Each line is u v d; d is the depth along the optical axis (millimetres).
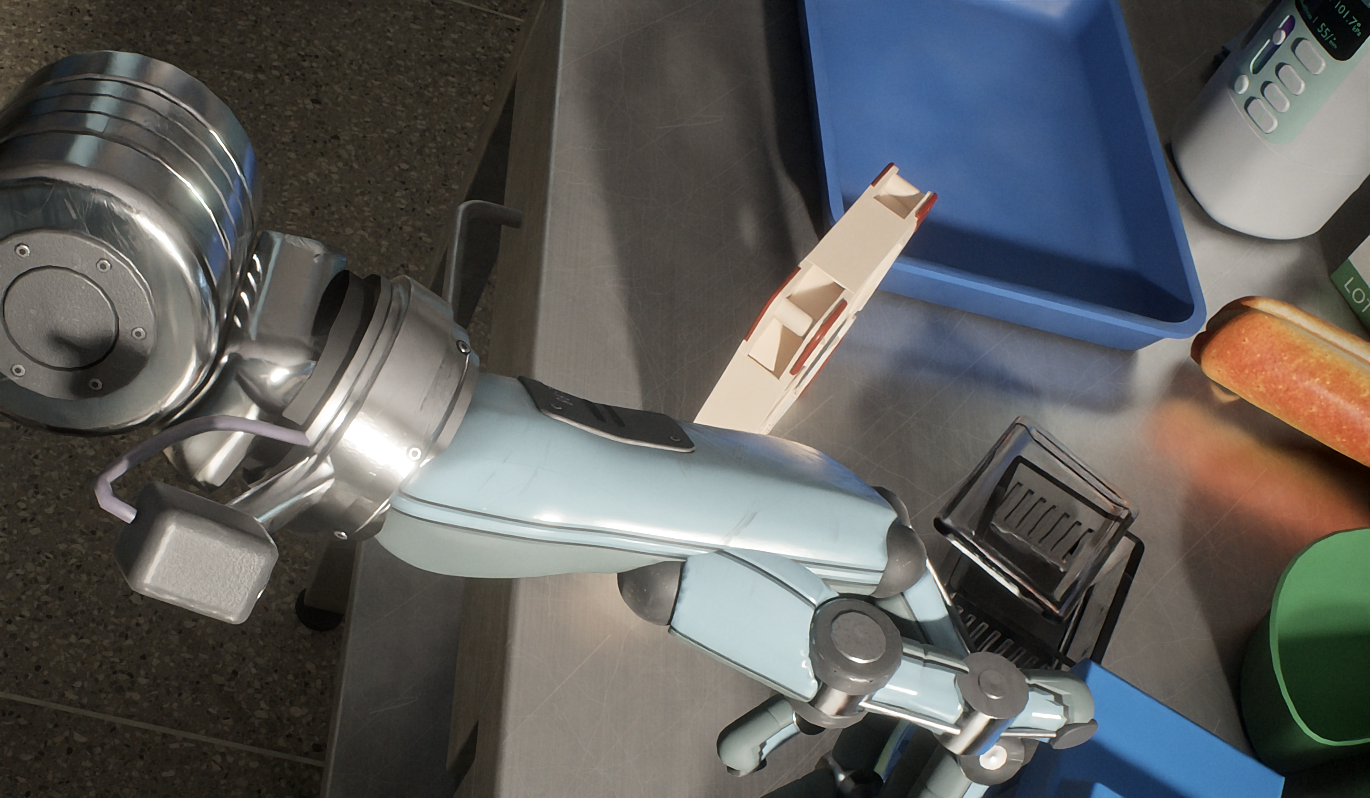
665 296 852
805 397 842
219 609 344
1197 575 856
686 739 715
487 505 414
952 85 1014
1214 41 1137
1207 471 900
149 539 335
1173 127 1046
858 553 431
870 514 436
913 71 1010
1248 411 937
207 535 338
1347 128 952
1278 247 1030
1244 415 934
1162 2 1144
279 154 2083
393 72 2222
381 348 409
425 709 1408
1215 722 806
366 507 417
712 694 731
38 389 395
